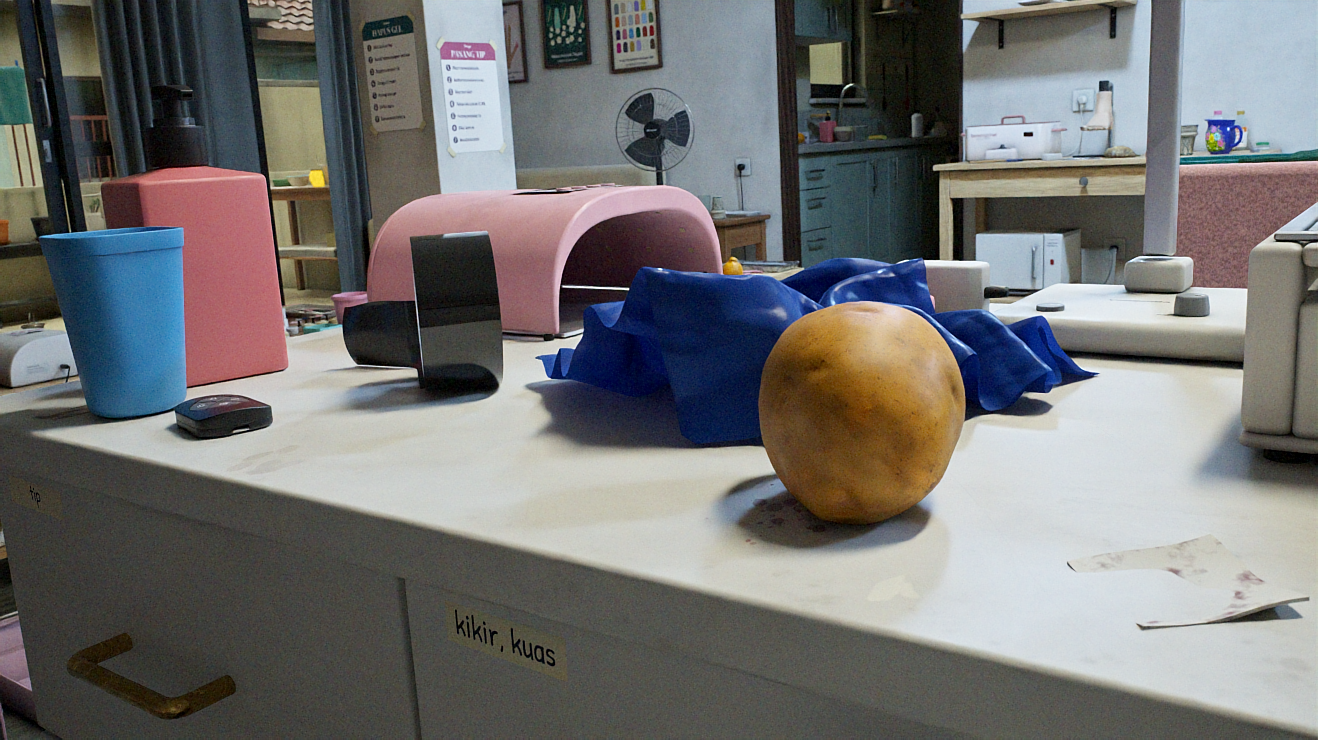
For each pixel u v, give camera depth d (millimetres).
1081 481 399
